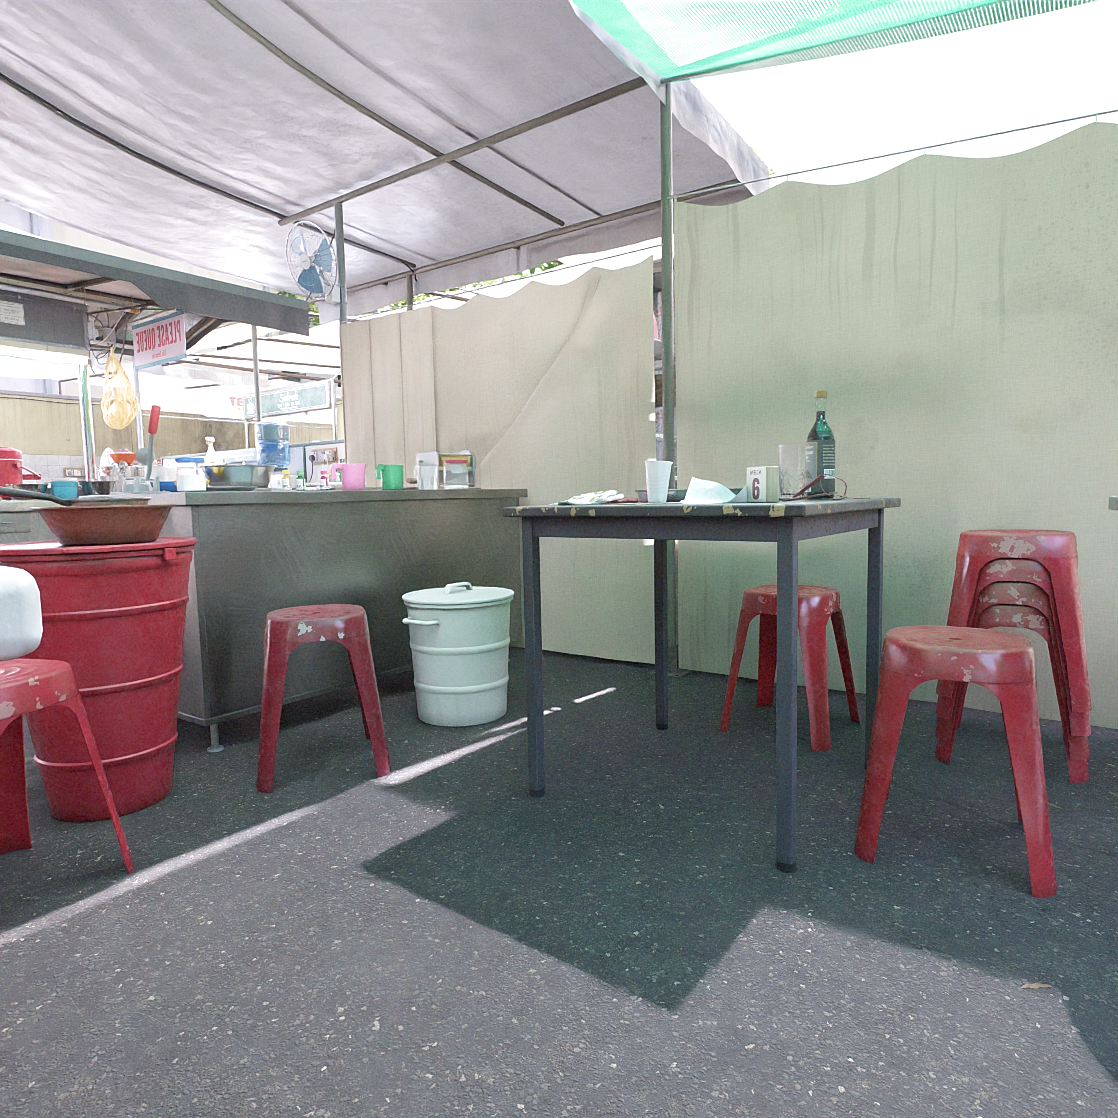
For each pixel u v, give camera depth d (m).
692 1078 0.964
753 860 1.530
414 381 3.845
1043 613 1.922
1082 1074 0.957
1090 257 2.160
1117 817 1.689
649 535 1.614
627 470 3.175
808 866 1.500
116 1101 0.948
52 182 4.067
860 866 1.496
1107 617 2.204
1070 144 2.166
